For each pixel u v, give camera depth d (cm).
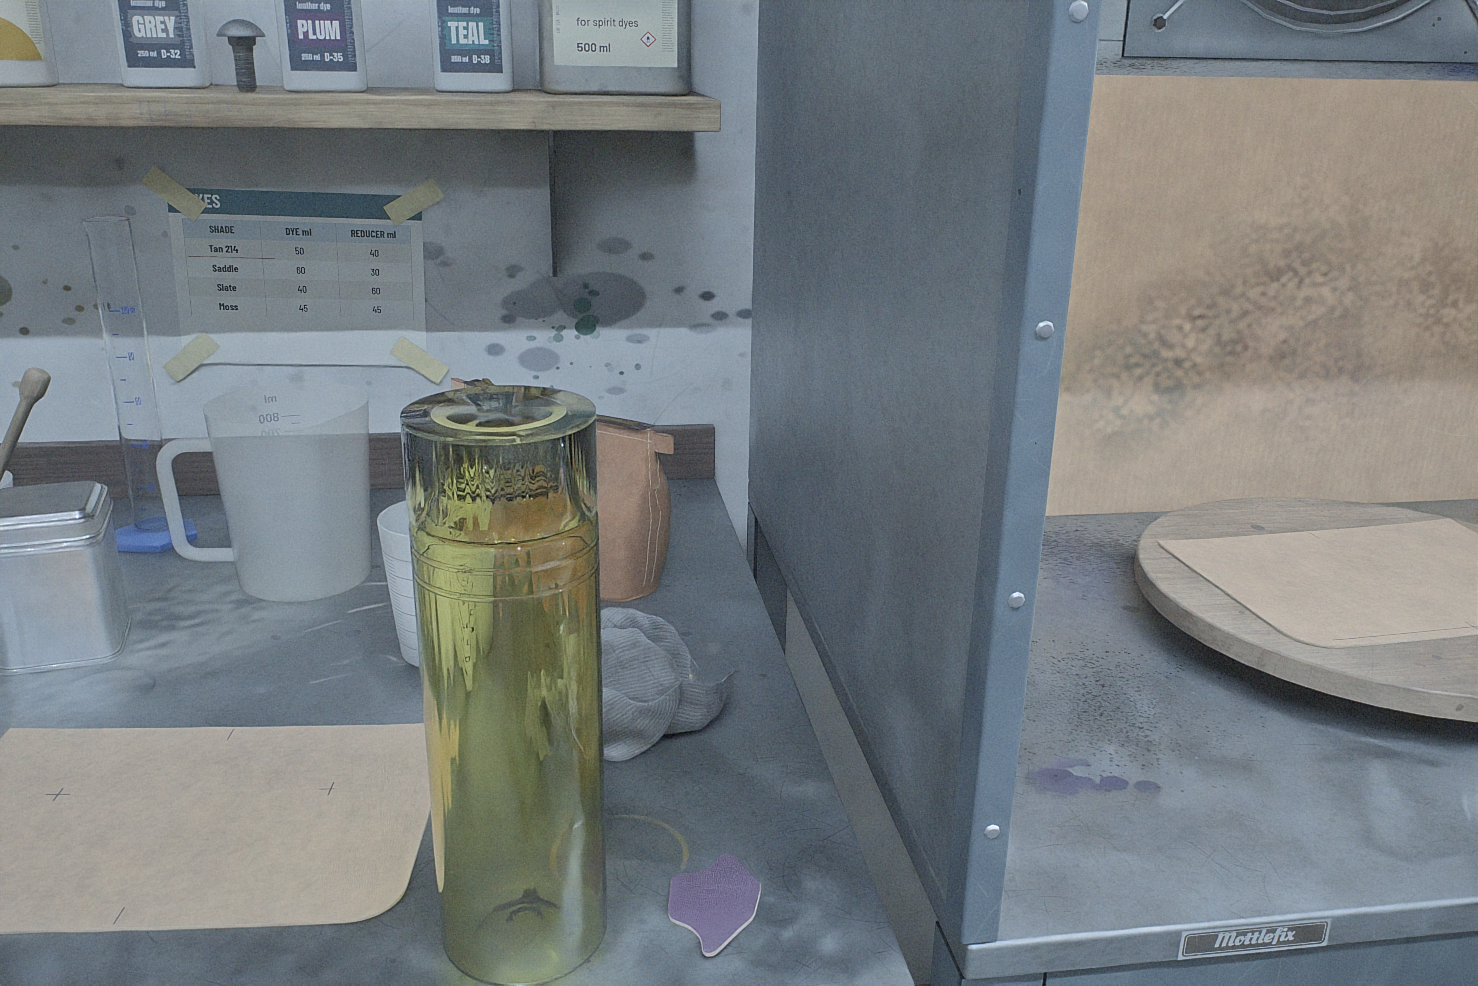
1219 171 96.8
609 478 85.4
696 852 60.5
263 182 99.4
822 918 56.1
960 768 53.7
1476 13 97.7
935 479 56.8
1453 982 60.4
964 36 50.9
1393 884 59.2
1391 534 91.8
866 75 66.5
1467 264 102.8
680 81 90.3
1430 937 59.1
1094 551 97.8
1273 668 74.3
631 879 58.5
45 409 102.9
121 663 77.6
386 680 76.2
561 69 88.9
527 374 108.1
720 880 58.2
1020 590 48.7
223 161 98.4
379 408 107.1
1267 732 72.2
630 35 88.6
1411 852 61.6
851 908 56.8
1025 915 56.6
